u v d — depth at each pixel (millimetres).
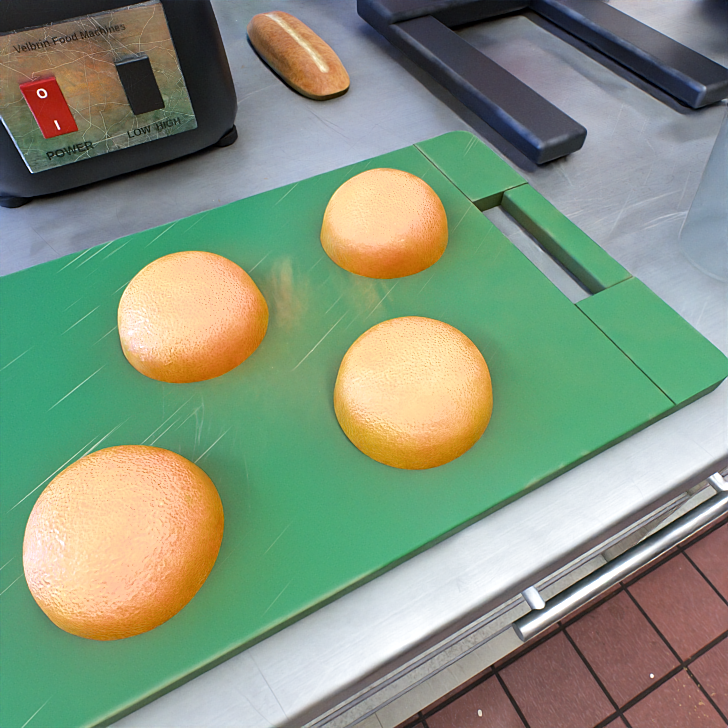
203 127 385
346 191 314
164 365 267
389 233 301
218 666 212
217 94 380
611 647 1040
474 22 536
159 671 200
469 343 255
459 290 311
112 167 373
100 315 301
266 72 481
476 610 226
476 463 248
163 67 342
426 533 230
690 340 289
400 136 422
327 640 217
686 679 1009
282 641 217
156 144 375
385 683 626
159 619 207
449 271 320
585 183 387
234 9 556
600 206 372
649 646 1041
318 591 217
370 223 301
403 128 428
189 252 284
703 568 1124
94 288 313
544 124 387
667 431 271
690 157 404
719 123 430
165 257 281
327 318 299
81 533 194
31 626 210
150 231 341
